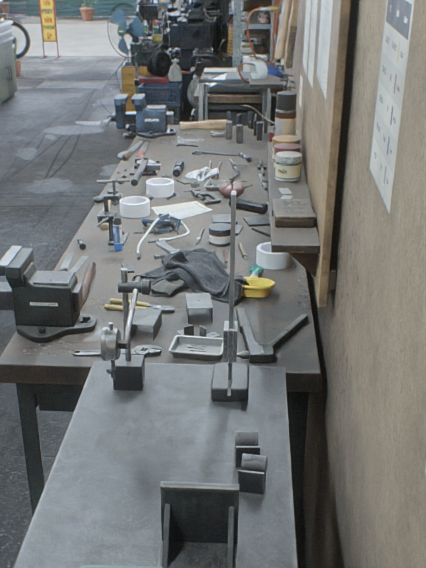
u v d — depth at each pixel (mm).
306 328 1904
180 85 7431
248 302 2042
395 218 996
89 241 2462
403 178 952
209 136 3759
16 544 2514
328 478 1689
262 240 2460
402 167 960
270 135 3505
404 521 888
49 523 1212
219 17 9373
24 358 1776
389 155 1039
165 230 2492
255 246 2413
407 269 912
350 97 1496
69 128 8050
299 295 2080
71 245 2431
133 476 1316
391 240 1020
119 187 2996
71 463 1350
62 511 1237
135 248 2404
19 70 11099
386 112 1072
